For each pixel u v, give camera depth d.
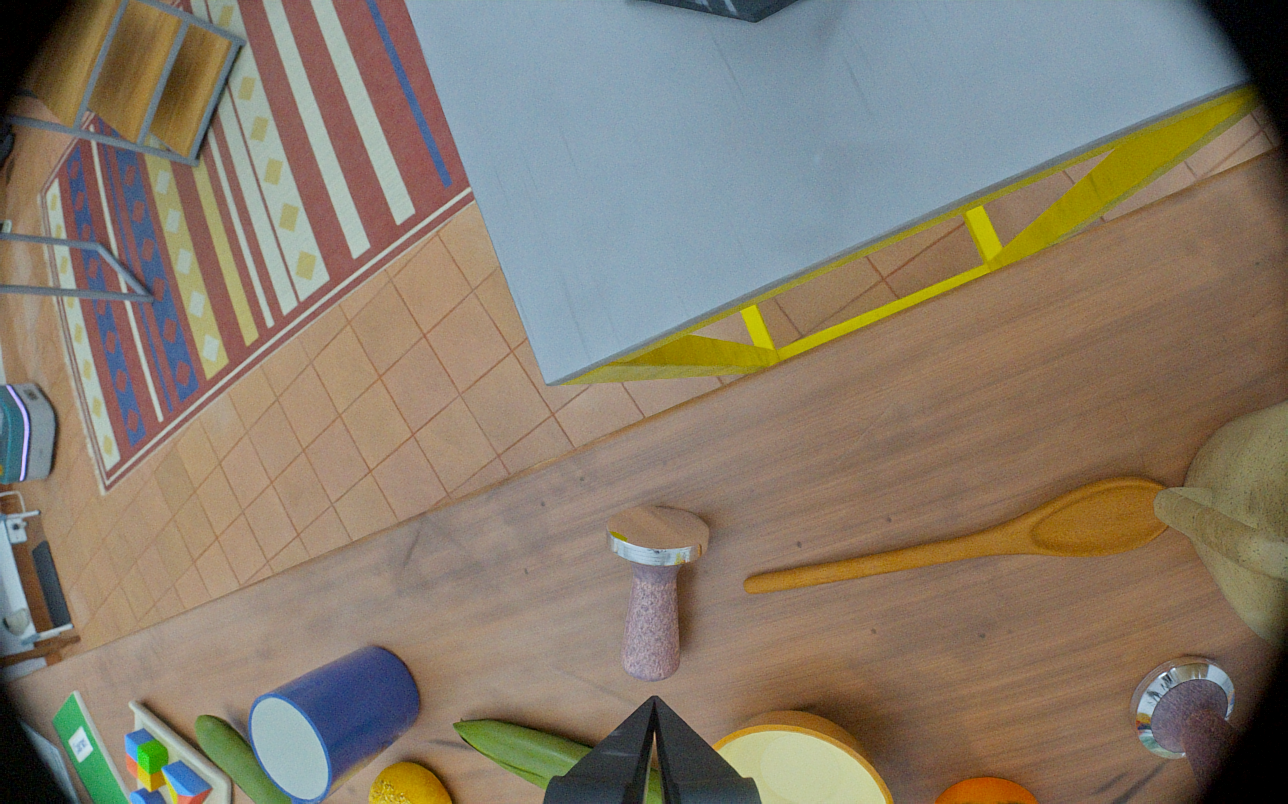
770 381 0.341
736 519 0.352
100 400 2.275
